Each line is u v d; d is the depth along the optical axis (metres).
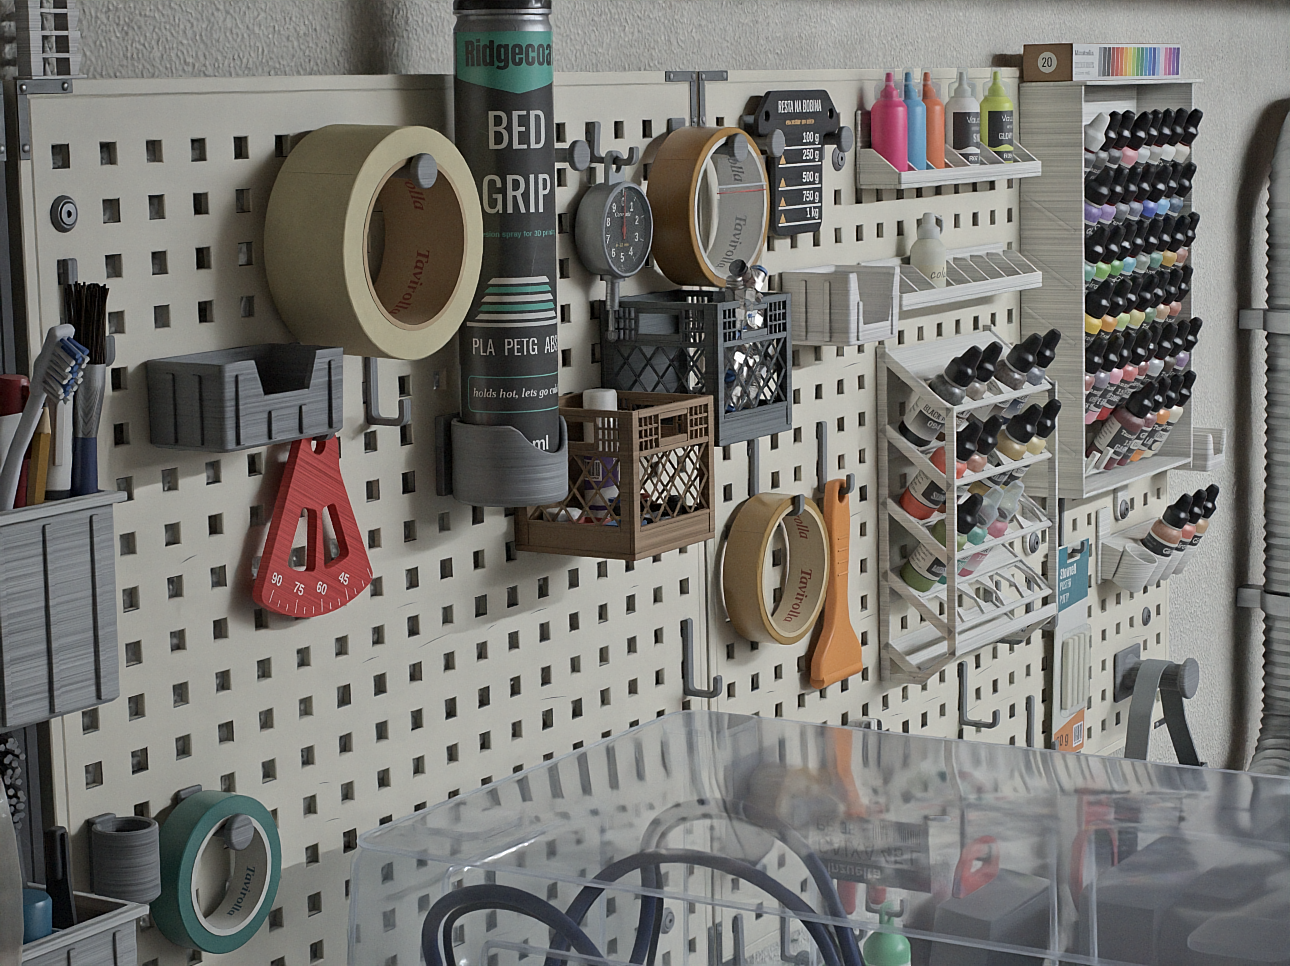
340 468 1.350
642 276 1.580
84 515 1.100
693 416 1.485
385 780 1.401
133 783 1.234
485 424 1.392
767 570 1.725
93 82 1.187
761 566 1.658
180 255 1.242
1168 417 2.159
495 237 1.375
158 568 1.241
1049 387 1.951
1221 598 2.504
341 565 1.333
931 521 1.856
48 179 1.167
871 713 1.861
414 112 1.385
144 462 1.229
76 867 1.205
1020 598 2.063
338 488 1.327
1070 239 2.003
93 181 1.191
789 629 1.705
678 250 1.562
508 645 1.523
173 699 1.287
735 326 1.519
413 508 1.403
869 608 1.849
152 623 1.239
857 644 1.805
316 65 1.351
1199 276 2.410
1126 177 2.035
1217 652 2.503
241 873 1.286
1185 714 2.270
